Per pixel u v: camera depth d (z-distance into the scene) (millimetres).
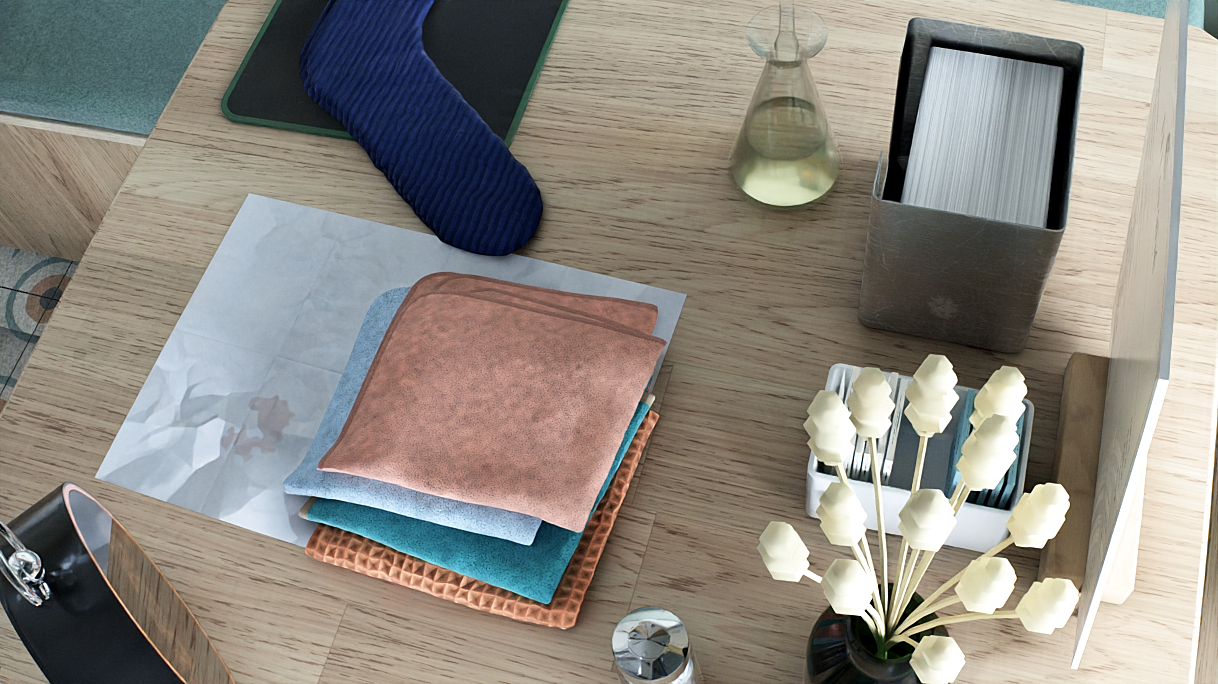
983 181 632
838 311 731
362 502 675
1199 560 638
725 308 739
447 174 794
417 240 784
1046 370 700
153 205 820
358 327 757
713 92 818
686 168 790
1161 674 612
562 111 822
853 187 771
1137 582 636
